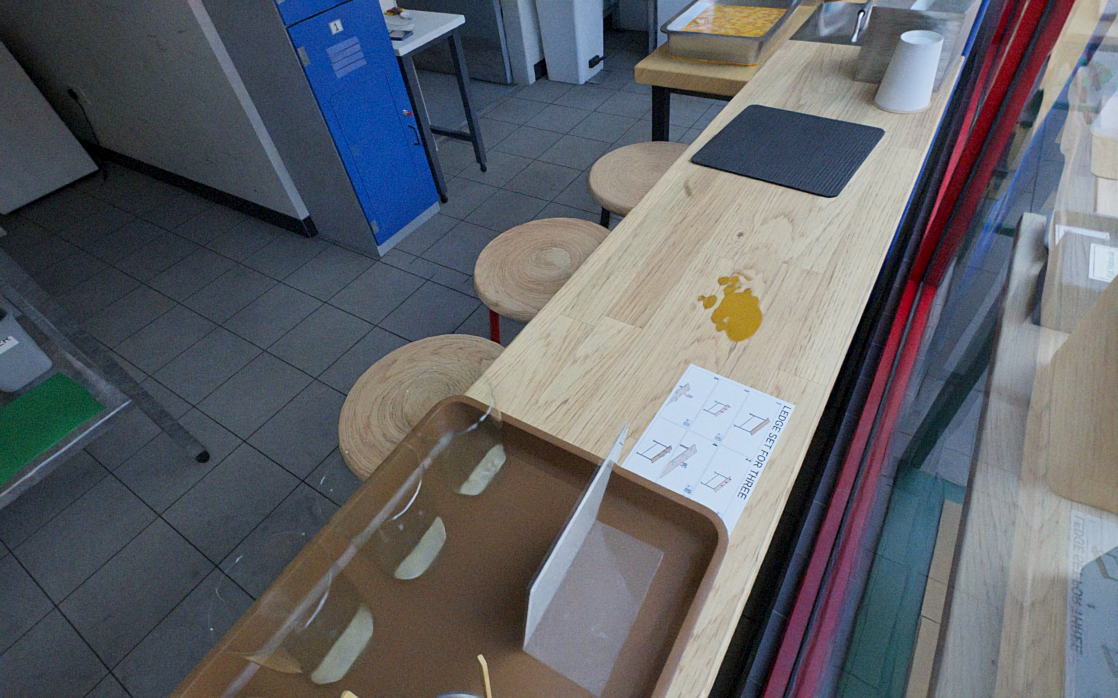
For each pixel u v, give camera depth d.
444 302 2.219
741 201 0.719
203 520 1.651
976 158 0.962
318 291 2.352
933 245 1.100
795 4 1.357
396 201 2.423
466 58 3.700
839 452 0.981
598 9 3.396
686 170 0.784
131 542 1.625
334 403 1.913
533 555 0.424
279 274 2.465
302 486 1.697
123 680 1.366
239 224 2.794
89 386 1.585
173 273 2.556
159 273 2.567
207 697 0.370
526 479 0.470
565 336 0.584
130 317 2.362
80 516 1.705
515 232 1.193
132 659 1.398
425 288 2.292
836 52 1.006
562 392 0.533
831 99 0.885
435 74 3.921
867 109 0.851
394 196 2.405
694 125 3.015
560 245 1.145
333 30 1.933
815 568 0.793
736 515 0.431
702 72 1.297
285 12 1.784
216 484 1.734
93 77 2.794
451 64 3.811
